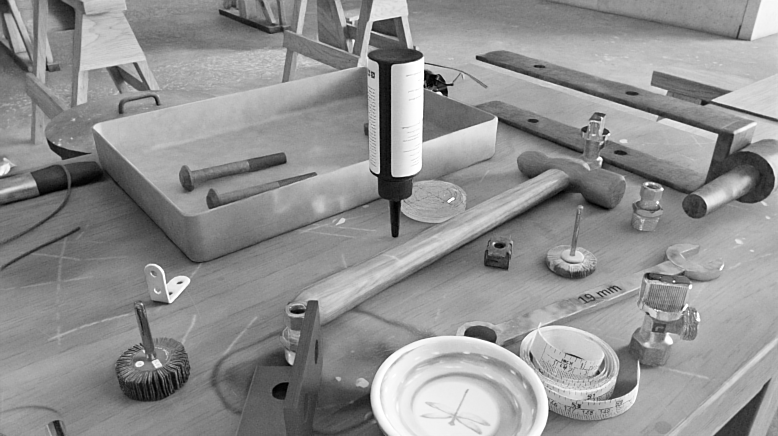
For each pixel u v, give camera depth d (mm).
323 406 371
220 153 677
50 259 506
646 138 728
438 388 374
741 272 495
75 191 608
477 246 526
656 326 392
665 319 381
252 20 4843
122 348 416
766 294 470
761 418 692
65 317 443
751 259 511
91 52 2307
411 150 482
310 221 550
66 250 518
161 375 374
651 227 545
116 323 438
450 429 347
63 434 342
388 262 464
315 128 740
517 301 461
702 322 441
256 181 619
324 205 553
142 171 638
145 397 373
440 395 369
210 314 447
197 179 597
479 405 362
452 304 458
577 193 609
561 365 374
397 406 358
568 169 594
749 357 411
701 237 540
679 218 568
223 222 495
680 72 1767
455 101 702
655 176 629
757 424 692
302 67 3937
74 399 377
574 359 371
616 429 359
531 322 429
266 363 402
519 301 461
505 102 832
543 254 516
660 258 511
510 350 415
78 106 1766
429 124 747
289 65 3550
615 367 382
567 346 410
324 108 797
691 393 383
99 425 360
